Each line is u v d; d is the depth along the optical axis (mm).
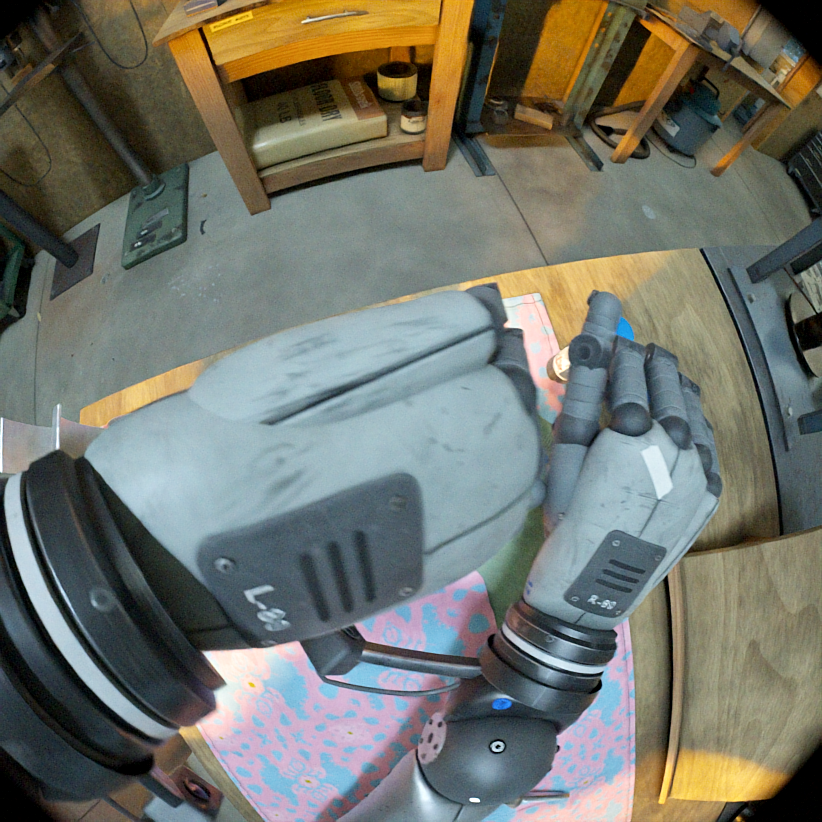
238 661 242
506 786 94
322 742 228
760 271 296
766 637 159
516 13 896
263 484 52
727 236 1373
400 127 1189
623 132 1427
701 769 160
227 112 772
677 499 111
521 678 117
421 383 68
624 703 235
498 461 74
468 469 70
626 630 251
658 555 115
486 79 1023
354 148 1167
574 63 1194
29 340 1179
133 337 1184
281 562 52
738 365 301
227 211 1288
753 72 612
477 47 882
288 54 668
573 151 1403
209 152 1351
